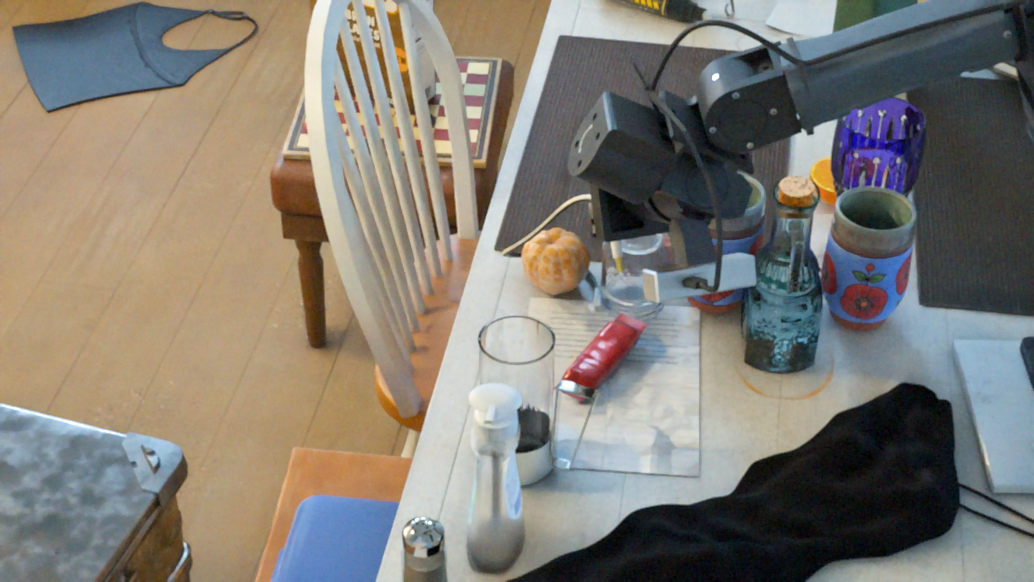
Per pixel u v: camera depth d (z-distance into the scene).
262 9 3.651
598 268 1.686
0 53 3.493
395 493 1.851
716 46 2.043
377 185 1.934
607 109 1.282
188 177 3.135
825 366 1.569
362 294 1.785
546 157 1.841
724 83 1.261
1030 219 1.756
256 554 2.383
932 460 1.416
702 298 1.608
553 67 1.996
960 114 1.920
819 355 1.581
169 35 3.558
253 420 2.606
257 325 2.791
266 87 3.394
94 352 2.732
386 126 1.994
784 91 1.253
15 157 3.184
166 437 2.574
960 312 1.635
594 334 1.602
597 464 1.461
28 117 3.296
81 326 2.784
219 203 3.069
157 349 2.739
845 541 1.371
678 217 1.325
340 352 2.737
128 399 2.642
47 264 2.919
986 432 1.482
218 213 3.044
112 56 3.475
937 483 1.397
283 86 3.397
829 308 1.617
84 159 3.180
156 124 3.280
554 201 1.775
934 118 1.912
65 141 3.229
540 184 1.800
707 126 1.269
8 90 3.376
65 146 3.215
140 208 3.054
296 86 3.398
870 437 1.443
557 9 2.113
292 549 1.696
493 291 1.655
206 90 3.382
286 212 2.542
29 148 3.209
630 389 1.539
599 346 1.553
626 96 1.944
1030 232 1.737
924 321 1.623
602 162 1.273
